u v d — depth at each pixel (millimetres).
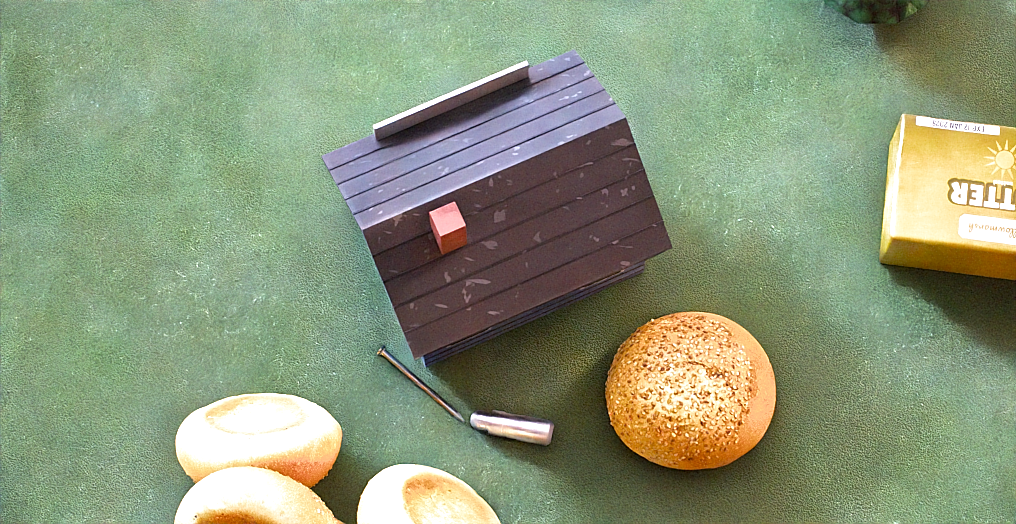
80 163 1151
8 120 1157
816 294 1131
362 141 1093
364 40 1169
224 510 1013
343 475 1106
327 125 1156
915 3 1148
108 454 1109
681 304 1130
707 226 1141
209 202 1145
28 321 1128
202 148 1153
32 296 1131
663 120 1157
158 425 1113
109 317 1128
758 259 1136
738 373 1085
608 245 1071
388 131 1086
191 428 1065
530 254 1064
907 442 1110
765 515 1101
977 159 1109
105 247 1138
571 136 1057
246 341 1125
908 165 1108
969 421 1113
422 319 1061
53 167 1150
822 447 1110
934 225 1099
